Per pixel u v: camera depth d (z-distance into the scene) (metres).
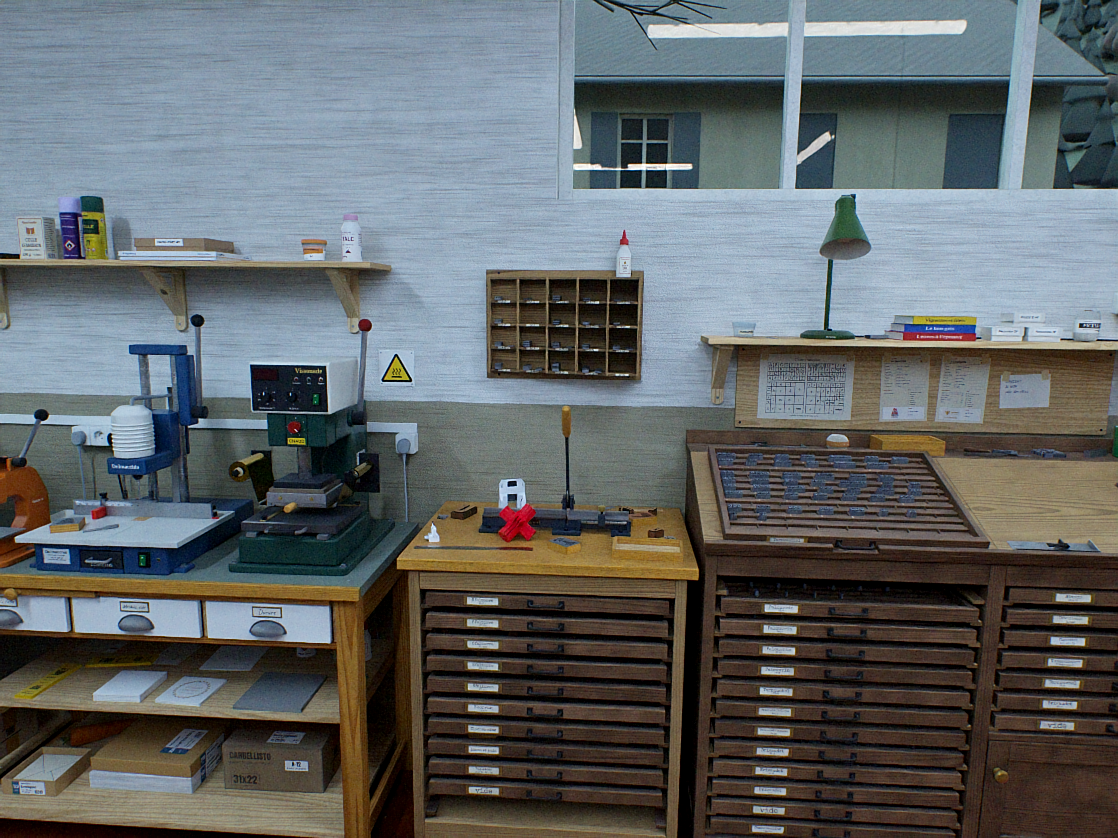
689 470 2.390
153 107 2.434
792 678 2.054
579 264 2.415
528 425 2.511
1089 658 1.904
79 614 2.050
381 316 2.489
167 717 2.677
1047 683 1.921
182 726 2.450
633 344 2.433
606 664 2.007
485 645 2.018
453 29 2.329
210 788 2.292
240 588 1.975
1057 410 2.364
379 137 2.397
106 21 2.402
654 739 2.026
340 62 2.369
